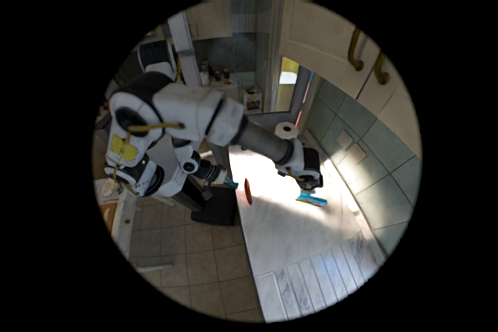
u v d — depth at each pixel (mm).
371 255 434
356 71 184
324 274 410
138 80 116
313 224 548
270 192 650
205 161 416
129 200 751
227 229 1287
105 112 1233
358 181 543
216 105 142
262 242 501
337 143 648
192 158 357
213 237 1226
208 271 1012
